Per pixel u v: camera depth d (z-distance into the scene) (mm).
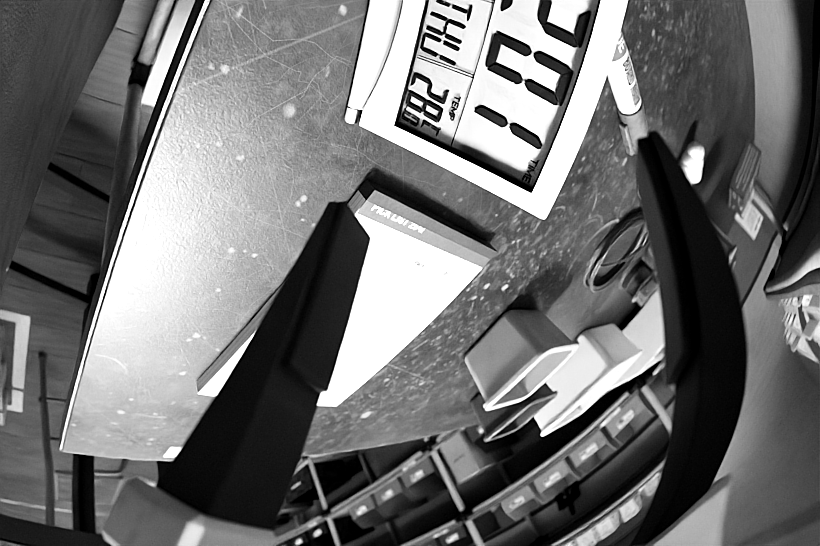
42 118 202
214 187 148
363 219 161
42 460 1861
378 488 1564
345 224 72
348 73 138
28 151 184
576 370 334
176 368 197
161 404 213
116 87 978
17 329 1295
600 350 317
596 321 353
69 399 210
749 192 348
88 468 701
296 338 57
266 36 125
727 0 176
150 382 200
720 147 283
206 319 182
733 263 262
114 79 967
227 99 133
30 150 190
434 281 195
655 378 946
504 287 236
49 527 318
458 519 1121
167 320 177
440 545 1136
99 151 1048
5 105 113
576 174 199
